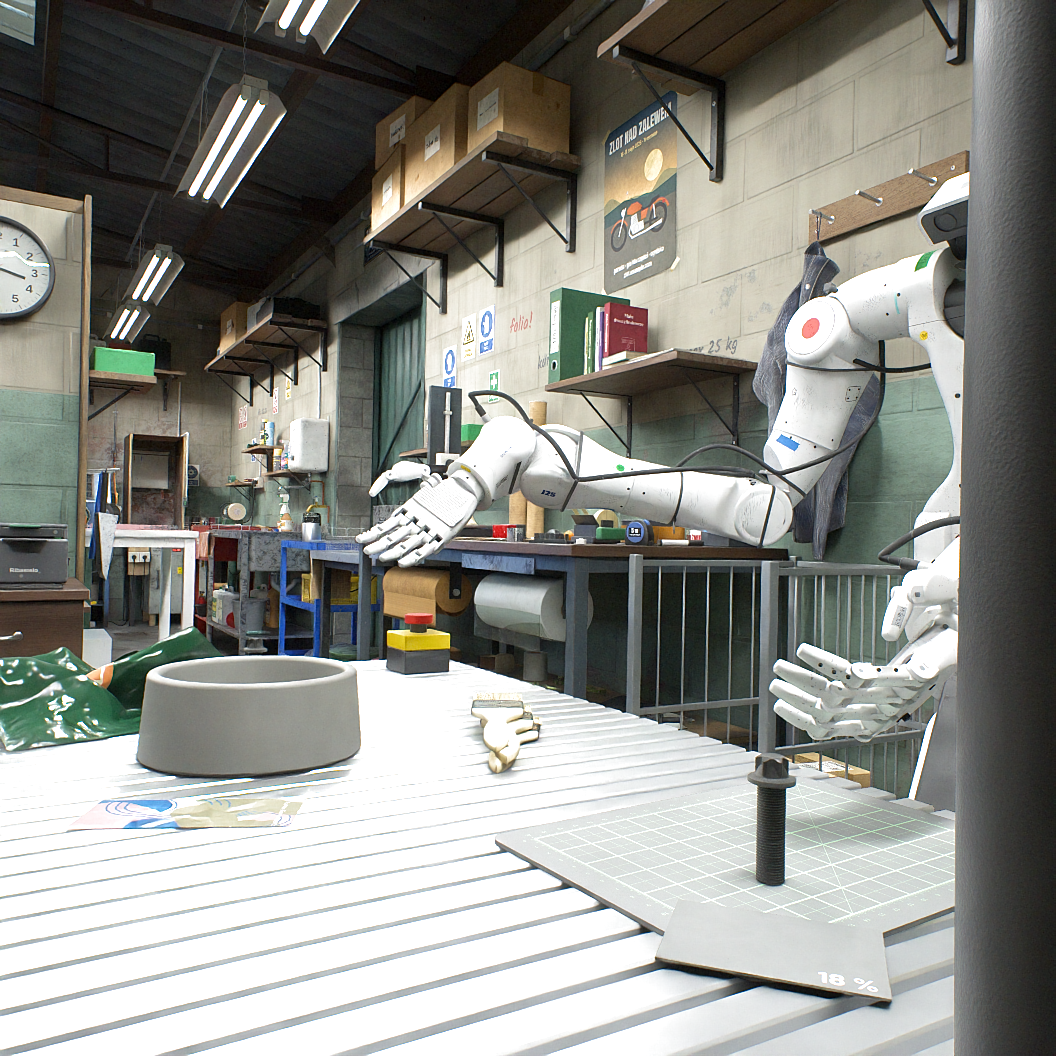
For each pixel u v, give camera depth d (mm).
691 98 2951
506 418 1255
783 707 614
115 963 412
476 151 3388
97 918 458
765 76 2662
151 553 8164
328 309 6348
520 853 550
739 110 2753
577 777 736
